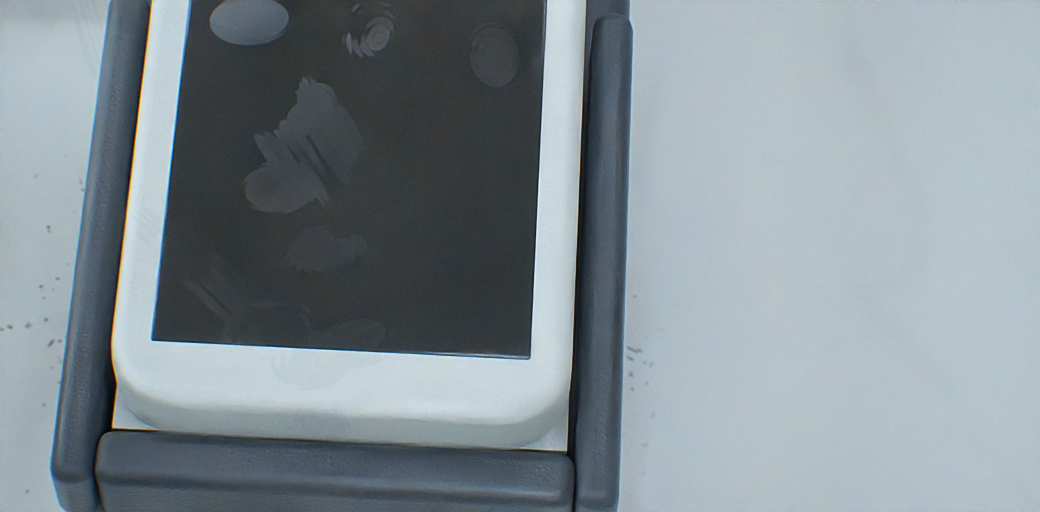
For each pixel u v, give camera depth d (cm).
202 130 52.5
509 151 52.4
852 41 58.5
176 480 50.4
